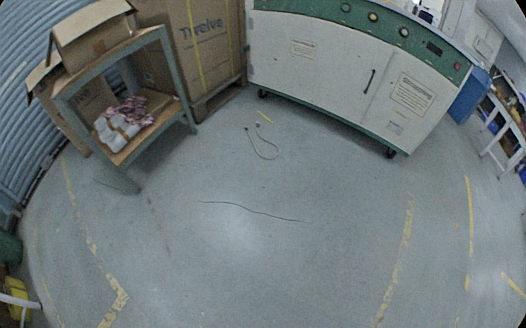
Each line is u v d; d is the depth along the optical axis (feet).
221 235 2.140
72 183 2.458
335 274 1.824
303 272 1.869
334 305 1.590
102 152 1.588
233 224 2.227
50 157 2.662
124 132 2.002
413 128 1.970
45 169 2.534
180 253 1.975
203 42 2.373
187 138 3.071
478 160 2.896
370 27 1.410
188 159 2.806
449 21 0.799
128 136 2.065
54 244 1.619
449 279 1.360
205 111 3.220
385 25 1.265
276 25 2.061
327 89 2.472
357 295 1.625
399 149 2.387
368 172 2.667
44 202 2.076
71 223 1.966
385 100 2.018
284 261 1.957
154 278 1.742
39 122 2.013
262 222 2.246
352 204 2.359
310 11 1.675
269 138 3.055
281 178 2.615
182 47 2.108
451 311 0.951
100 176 2.588
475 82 2.359
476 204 2.052
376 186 2.514
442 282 1.384
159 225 2.169
